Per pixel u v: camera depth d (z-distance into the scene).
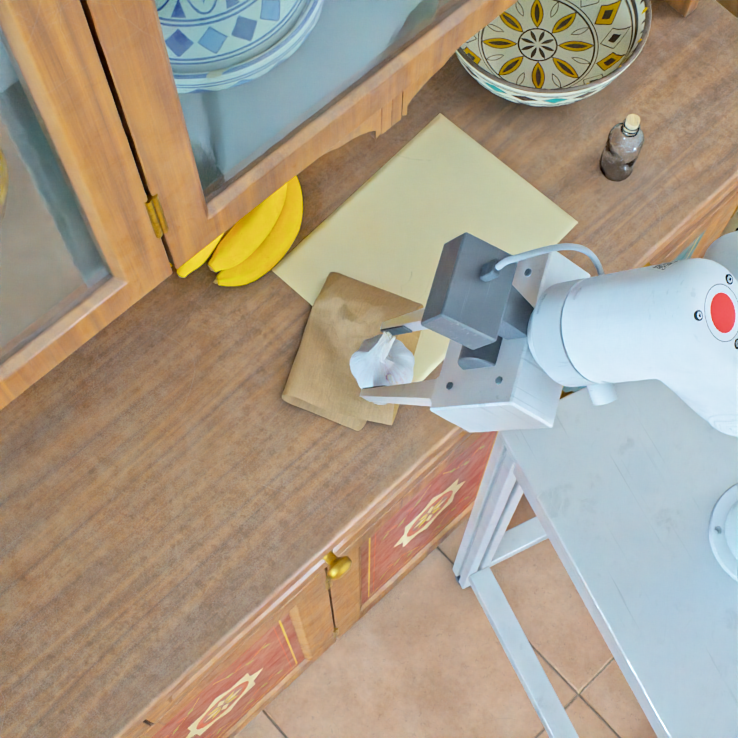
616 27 1.412
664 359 0.760
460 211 1.355
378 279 1.323
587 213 1.357
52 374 1.277
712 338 0.747
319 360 1.274
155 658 1.171
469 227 1.348
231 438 1.254
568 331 0.809
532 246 1.340
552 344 0.822
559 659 2.038
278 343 1.294
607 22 1.422
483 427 0.911
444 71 1.424
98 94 0.679
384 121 1.046
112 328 1.298
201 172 0.847
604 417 1.355
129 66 0.681
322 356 1.277
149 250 0.858
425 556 1.999
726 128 1.401
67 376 1.277
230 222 0.919
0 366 0.838
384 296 1.276
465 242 0.826
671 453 1.341
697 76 1.427
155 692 1.159
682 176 1.376
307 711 2.002
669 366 0.764
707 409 0.804
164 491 1.232
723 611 1.277
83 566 1.203
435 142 1.388
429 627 2.055
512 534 1.975
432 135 1.391
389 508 1.435
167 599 1.192
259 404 1.268
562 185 1.370
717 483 1.329
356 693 2.014
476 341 0.832
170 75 0.719
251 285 1.318
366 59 0.964
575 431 1.349
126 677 1.164
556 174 1.375
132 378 1.277
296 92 0.952
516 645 1.910
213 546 1.212
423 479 1.461
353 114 0.938
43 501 1.227
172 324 1.300
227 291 1.315
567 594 2.079
